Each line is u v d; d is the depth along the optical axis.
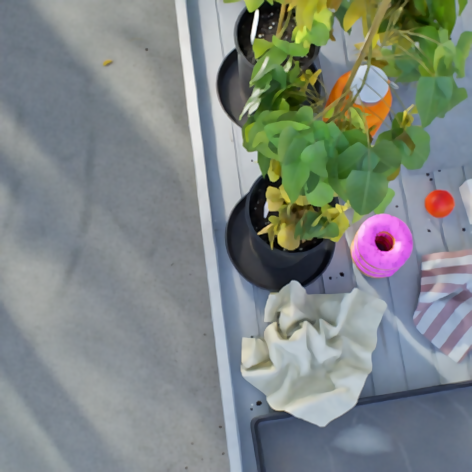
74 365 2.031
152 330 2.062
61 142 2.189
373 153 0.644
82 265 2.100
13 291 2.075
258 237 1.123
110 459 1.973
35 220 2.127
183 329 2.066
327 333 1.275
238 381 1.297
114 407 2.007
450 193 1.398
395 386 1.305
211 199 1.378
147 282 2.095
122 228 2.131
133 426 1.997
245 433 1.276
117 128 2.206
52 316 2.061
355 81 1.240
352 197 0.672
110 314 2.069
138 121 2.214
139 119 2.216
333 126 0.649
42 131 2.195
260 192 1.165
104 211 2.142
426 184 1.401
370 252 1.254
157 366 2.038
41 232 2.119
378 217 1.273
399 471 1.266
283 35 1.232
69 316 2.063
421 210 1.388
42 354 2.035
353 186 0.660
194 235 2.134
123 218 2.139
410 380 1.309
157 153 2.191
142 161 2.183
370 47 0.625
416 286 1.351
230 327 1.320
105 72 2.249
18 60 2.249
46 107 2.214
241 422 1.280
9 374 2.018
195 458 1.982
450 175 1.407
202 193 1.333
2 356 2.029
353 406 1.288
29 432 1.983
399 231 1.265
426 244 1.372
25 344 2.040
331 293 1.342
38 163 2.170
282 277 1.342
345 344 1.298
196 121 1.367
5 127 2.194
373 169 0.650
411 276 1.356
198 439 1.995
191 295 2.090
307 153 0.663
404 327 1.332
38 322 2.056
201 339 2.061
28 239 2.113
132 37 2.282
